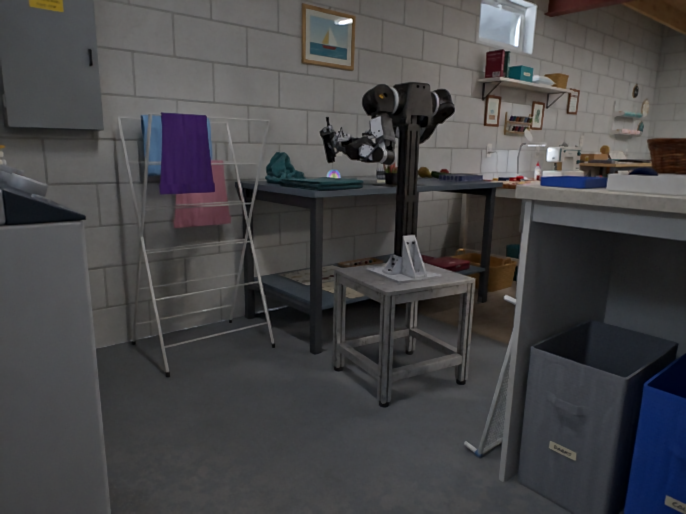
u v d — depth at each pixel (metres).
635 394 1.296
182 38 2.459
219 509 1.379
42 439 0.621
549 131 4.851
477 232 4.369
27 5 1.954
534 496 1.454
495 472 1.560
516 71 4.060
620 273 1.736
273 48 2.788
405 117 1.894
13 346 0.583
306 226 3.153
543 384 1.407
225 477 1.513
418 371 1.992
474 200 4.258
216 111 2.638
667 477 1.185
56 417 0.627
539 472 1.452
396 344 2.575
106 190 2.357
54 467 0.636
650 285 1.668
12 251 0.566
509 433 1.481
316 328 2.400
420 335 2.345
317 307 2.381
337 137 1.977
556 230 1.448
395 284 1.940
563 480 1.395
